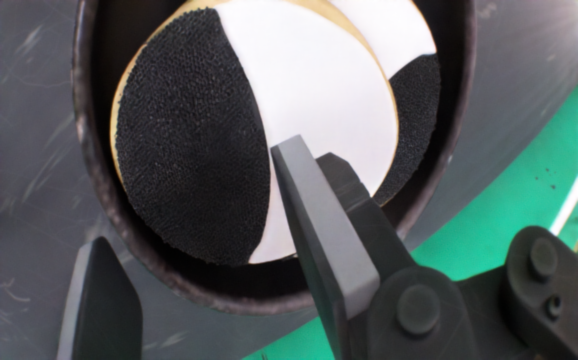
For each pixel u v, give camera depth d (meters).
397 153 0.134
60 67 0.109
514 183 0.278
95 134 0.085
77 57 0.071
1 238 0.117
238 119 0.087
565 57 0.289
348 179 0.058
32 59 0.099
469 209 0.278
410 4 0.097
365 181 0.098
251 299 0.140
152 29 0.108
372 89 0.084
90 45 0.074
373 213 0.051
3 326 0.134
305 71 0.081
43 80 0.106
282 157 0.061
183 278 0.121
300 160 0.059
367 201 0.053
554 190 0.248
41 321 0.151
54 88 0.111
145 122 0.086
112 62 0.095
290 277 0.157
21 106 0.103
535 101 0.274
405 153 0.135
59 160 0.125
